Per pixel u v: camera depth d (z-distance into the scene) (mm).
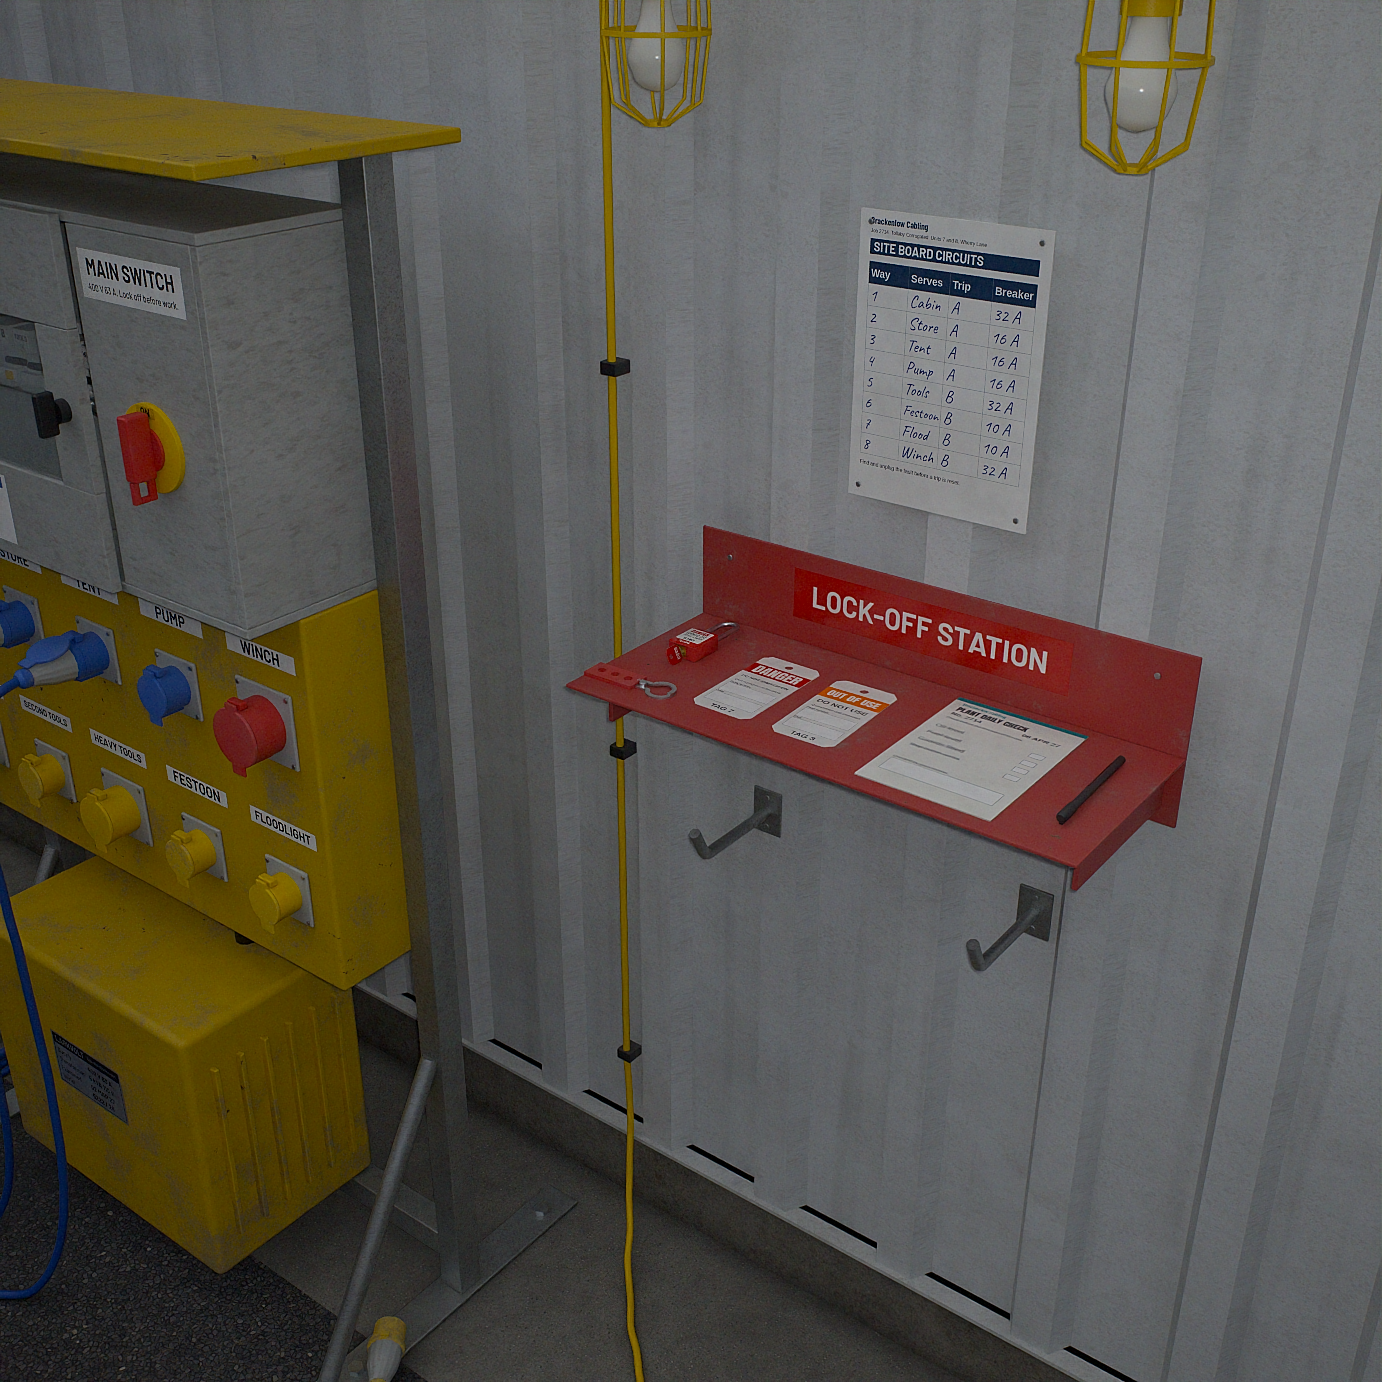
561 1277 2309
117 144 1504
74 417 1712
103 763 2131
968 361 1574
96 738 2117
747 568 1842
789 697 1705
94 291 1633
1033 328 1519
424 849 1944
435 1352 2189
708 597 1894
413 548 1789
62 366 1691
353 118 1687
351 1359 2171
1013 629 1650
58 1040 2222
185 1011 2058
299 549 1709
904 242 1570
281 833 1917
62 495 1784
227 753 1831
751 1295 2280
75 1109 2274
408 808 1930
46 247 1631
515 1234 2376
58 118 1685
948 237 1540
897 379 1631
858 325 1636
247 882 2009
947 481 1637
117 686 2035
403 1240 2373
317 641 1766
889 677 1749
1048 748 1599
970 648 1691
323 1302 2268
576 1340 2208
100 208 1627
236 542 1640
